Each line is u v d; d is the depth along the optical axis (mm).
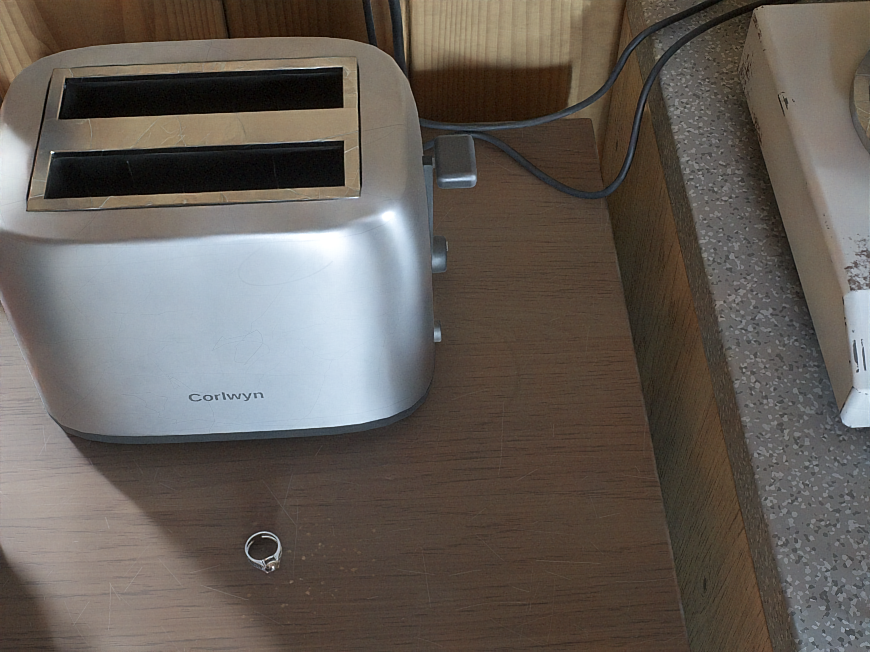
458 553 690
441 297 799
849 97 696
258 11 900
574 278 808
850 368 612
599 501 710
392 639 660
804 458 634
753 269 709
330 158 642
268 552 691
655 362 861
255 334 646
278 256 603
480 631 663
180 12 897
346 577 682
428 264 668
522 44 939
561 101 989
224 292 619
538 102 988
